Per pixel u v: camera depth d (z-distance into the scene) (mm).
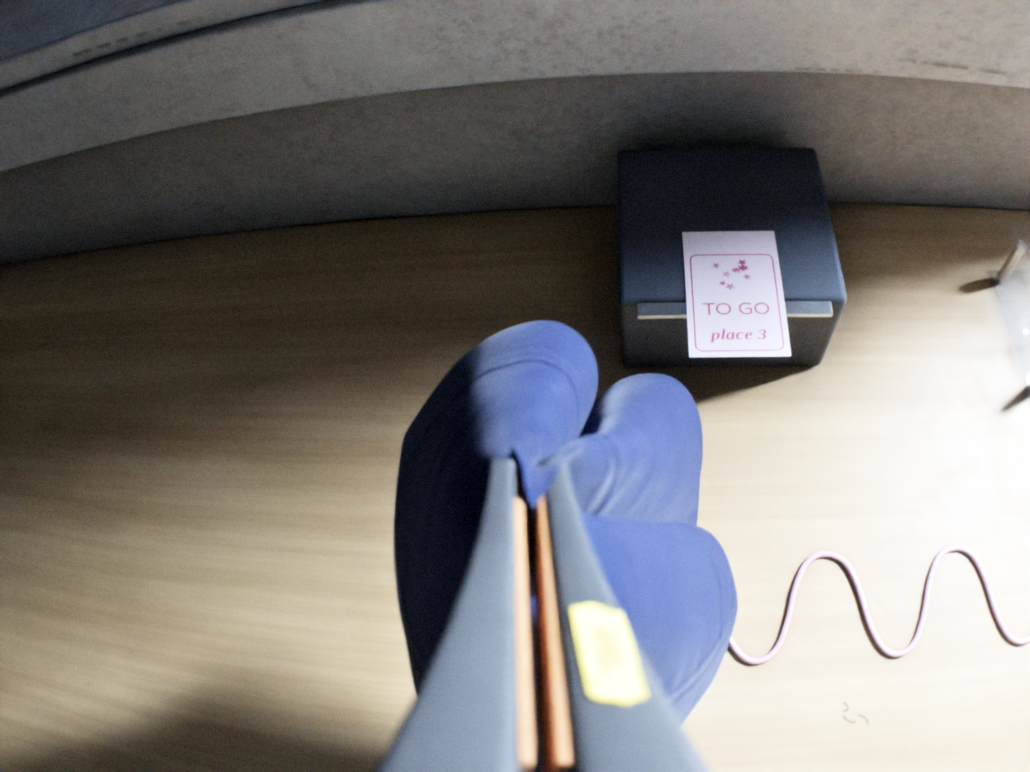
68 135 420
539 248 482
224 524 428
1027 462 362
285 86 390
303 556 411
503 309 465
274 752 360
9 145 425
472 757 57
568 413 163
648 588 136
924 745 308
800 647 344
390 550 404
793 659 342
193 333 501
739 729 331
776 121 406
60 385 504
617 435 149
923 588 344
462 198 496
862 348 412
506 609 77
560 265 473
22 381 514
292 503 427
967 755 300
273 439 449
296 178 484
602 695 65
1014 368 388
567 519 95
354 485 426
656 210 389
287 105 404
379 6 338
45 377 511
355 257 505
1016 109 360
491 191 488
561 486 103
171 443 461
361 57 370
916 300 420
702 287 361
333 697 370
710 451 401
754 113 403
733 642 349
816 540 368
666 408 207
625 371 431
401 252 500
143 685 387
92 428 479
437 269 488
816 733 323
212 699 378
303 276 506
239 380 474
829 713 326
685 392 238
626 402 198
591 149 445
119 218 528
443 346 460
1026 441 367
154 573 420
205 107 404
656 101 403
